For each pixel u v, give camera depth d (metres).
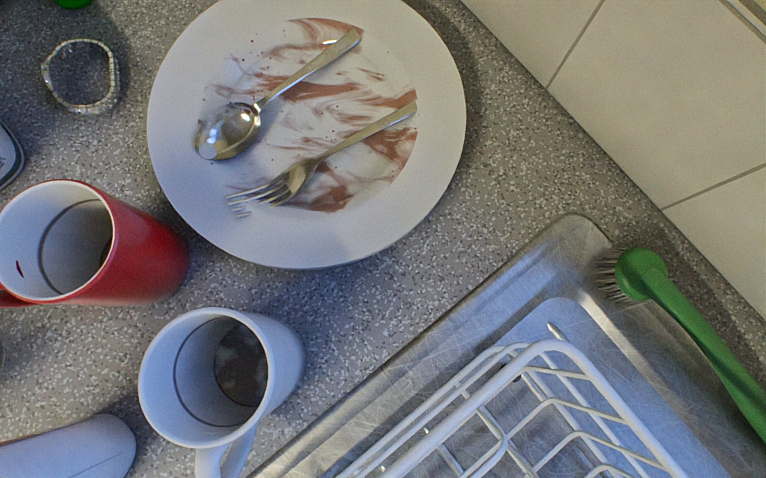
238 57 0.349
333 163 0.340
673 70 0.258
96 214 0.297
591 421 0.318
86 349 0.320
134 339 0.322
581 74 0.323
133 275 0.264
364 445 0.308
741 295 0.333
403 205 0.317
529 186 0.351
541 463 0.288
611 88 0.307
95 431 0.276
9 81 0.364
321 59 0.344
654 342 0.325
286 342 0.270
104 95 0.363
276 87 0.353
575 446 0.314
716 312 0.332
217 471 0.228
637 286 0.297
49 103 0.361
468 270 0.336
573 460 0.312
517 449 0.311
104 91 0.364
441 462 0.311
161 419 0.226
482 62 0.375
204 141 0.330
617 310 0.329
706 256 0.338
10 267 0.246
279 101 0.351
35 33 0.374
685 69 0.251
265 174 0.337
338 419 0.309
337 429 0.308
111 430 0.288
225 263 0.335
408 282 0.334
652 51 0.261
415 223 0.311
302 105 0.350
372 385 0.314
